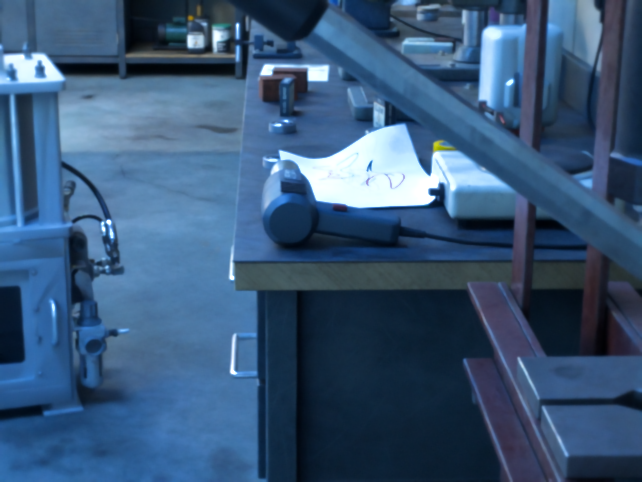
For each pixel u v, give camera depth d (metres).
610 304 1.327
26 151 3.090
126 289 4.117
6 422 3.160
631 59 0.950
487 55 2.167
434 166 1.802
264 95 2.466
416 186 1.846
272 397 1.608
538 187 0.502
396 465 1.688
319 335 1.629
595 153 1.328
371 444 1.678
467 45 2.778
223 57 7.816
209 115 6.800
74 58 7.785
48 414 3.194
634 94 0.952
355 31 0.483
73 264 3.230
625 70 0.960
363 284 1.539
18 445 3.040
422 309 1.624
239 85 7.665
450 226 1.666
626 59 0.957
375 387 1.654
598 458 0.952
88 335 3.188
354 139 2.159
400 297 1.618
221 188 5.348
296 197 1.550
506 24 2.344
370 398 1.658
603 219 0.507
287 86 2.317
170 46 7.989
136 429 3.129
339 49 0.482
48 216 3.072
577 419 1.011
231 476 2.901
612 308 1.315
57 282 3.106
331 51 0.484
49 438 3.077
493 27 2.172
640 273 0.517
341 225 1.570
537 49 1.240
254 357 3.579
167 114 6.814
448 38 3.128
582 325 1.385
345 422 1.667
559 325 1.639
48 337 3.139
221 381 3.416
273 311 1.574
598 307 1.323
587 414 1.020
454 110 0.492
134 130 6.422
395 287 1.542
